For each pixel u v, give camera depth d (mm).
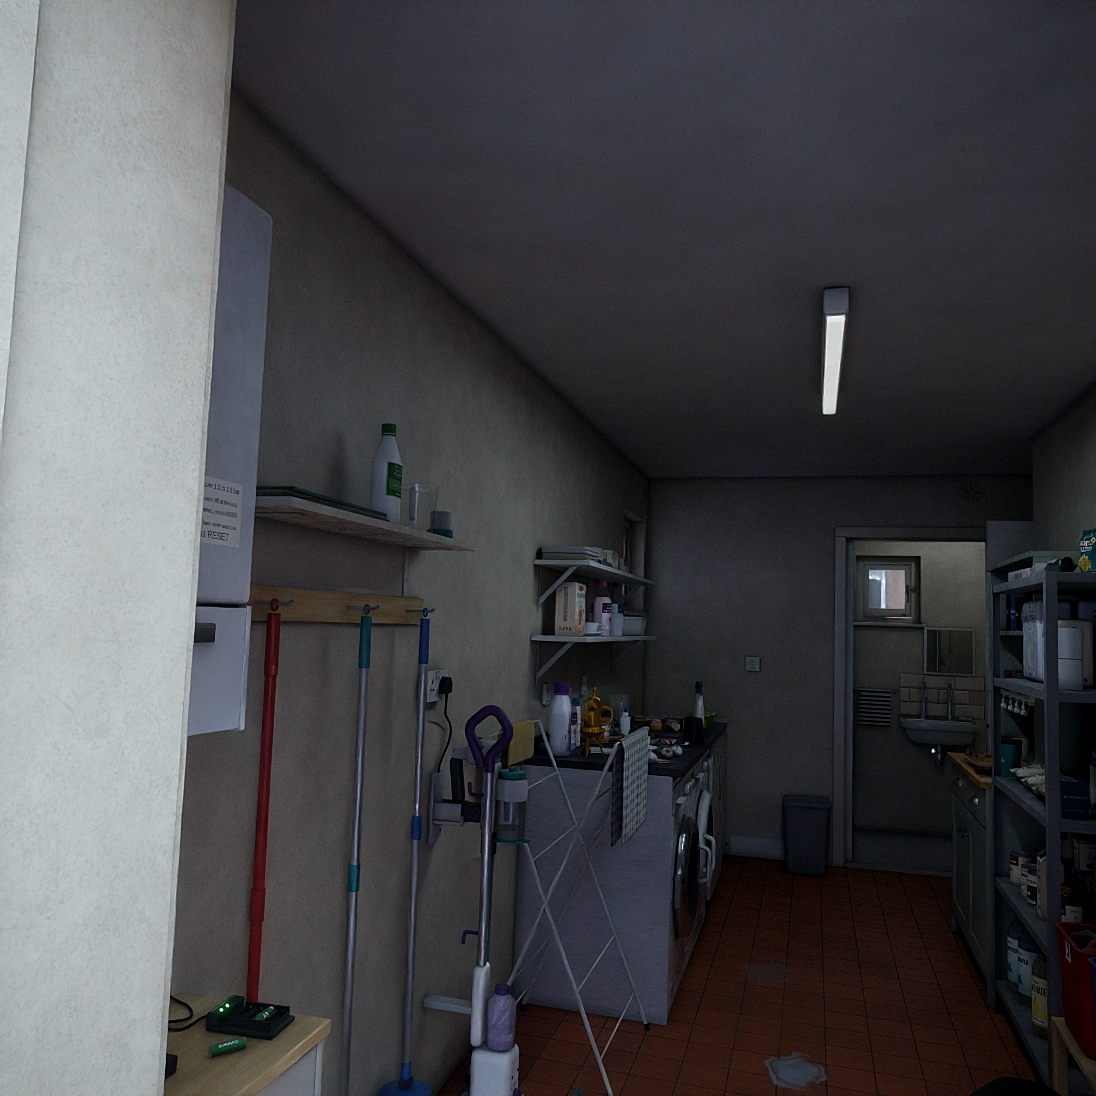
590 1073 2911
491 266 2583
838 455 5145
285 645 1944
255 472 1283
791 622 5824
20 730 503
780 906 4750
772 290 2689
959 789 4266
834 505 5815
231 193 1224
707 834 4004
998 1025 3382
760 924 4448
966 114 1750
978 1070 3024
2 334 475
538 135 1880
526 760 3514
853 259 2446
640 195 2126
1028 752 4237
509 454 3358
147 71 593
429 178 2080
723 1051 3095
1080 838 3275
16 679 500
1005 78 1633
